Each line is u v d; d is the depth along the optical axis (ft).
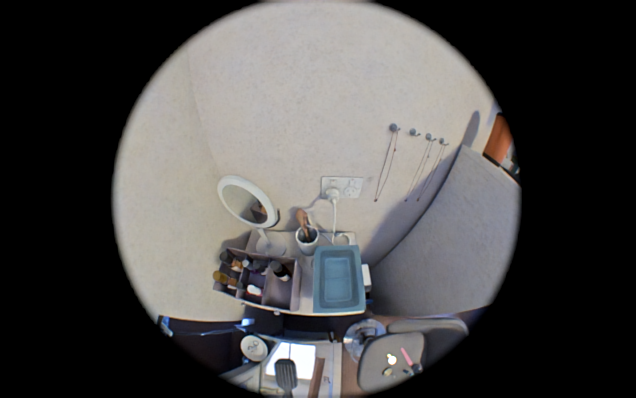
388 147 0.880
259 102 0.670
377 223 1.587
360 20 0.221
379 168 1.025
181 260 0.527
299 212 1.227
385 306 1.869
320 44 0.391
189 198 0.695
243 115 0.723
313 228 1.345
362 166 1.025
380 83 0.546
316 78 0.570
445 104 0.498
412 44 0.258
